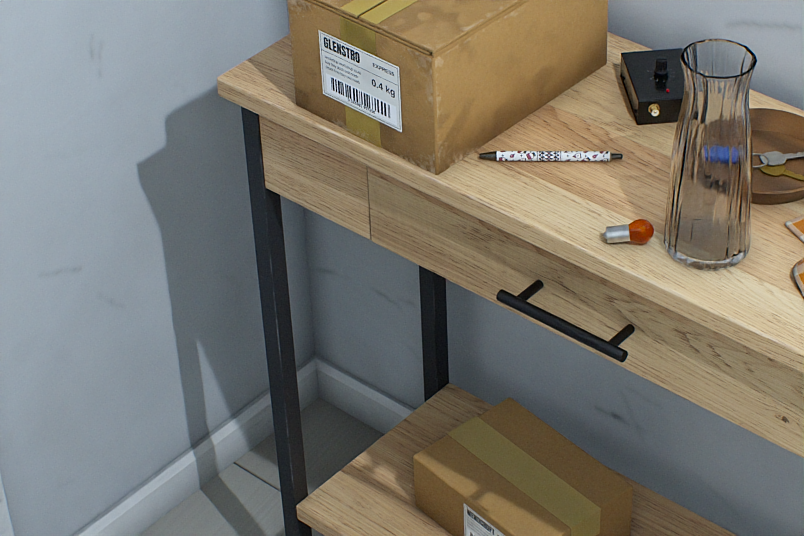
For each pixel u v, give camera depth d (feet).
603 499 7.763
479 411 8.614
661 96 6.654
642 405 8.138
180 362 8.796
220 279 8.793
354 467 8.369
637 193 6.387
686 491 8.213
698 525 8.017
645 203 6.343
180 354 8.775
